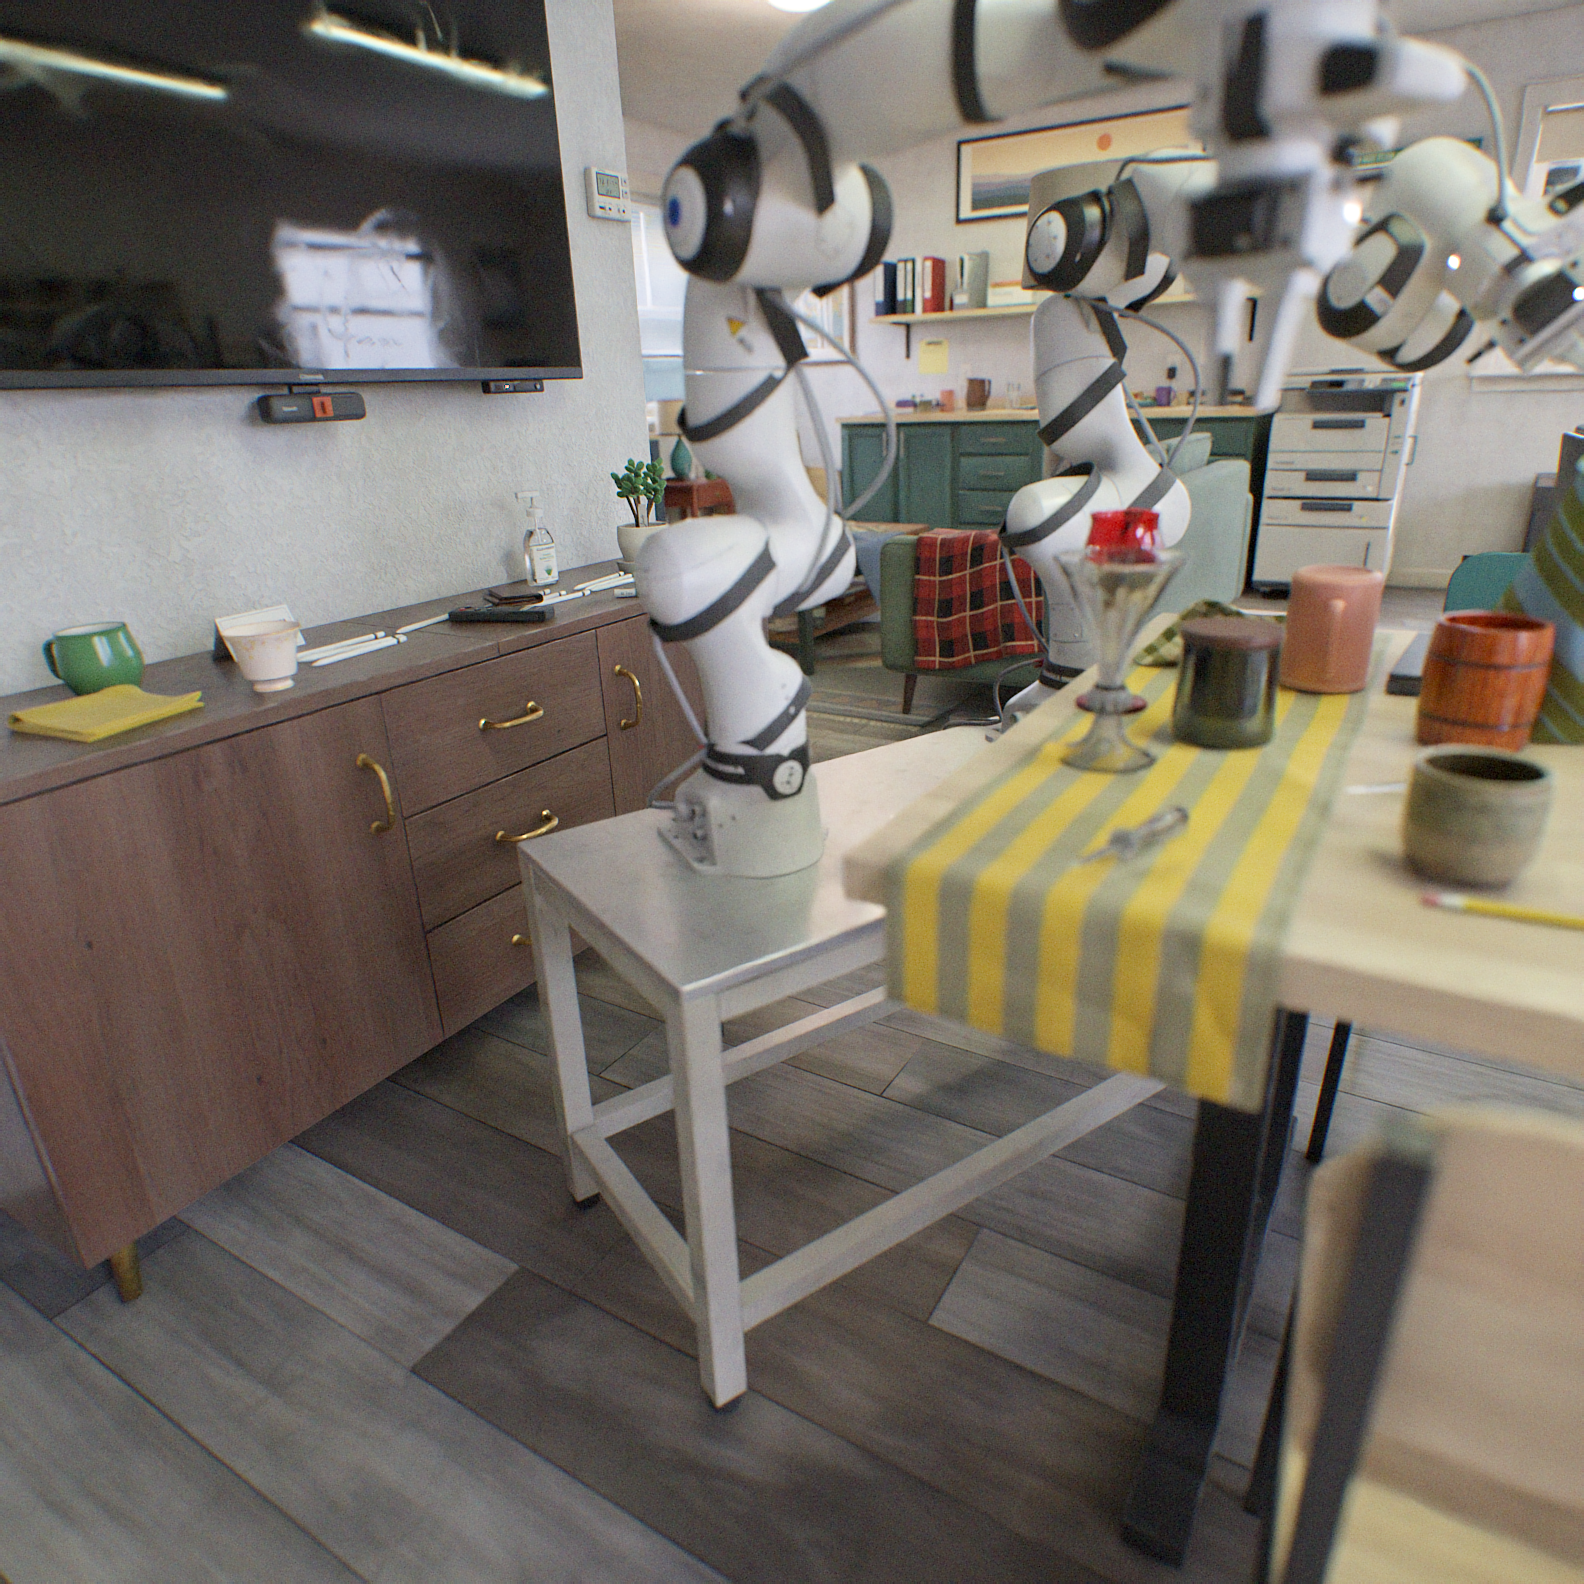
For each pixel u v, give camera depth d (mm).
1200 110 573
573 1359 1240
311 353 1608
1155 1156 1527
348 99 1592
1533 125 4556
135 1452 1149
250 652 1324
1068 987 702
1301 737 981
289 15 1498
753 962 997
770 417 1016
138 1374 1241
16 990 1108
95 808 1145
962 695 3783
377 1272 1374
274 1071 1388
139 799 1183
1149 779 894
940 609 3318
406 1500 1088
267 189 1512
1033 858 755
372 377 1704
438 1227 1445
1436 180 959
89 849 1146
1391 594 5211
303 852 1371
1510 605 972
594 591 1964
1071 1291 1307
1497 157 927
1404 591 5269
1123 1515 1048
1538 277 908
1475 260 933
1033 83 761
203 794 1245
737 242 870
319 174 1573
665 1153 1570
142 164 1370
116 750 1152
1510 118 4599
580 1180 1444
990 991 738
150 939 1219
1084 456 1398
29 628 1424
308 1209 1486
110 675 1312
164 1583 1019
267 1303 1333
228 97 1447
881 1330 1263
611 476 2110
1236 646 914
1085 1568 1004
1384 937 635
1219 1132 979
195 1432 1168
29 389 1307
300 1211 1483
